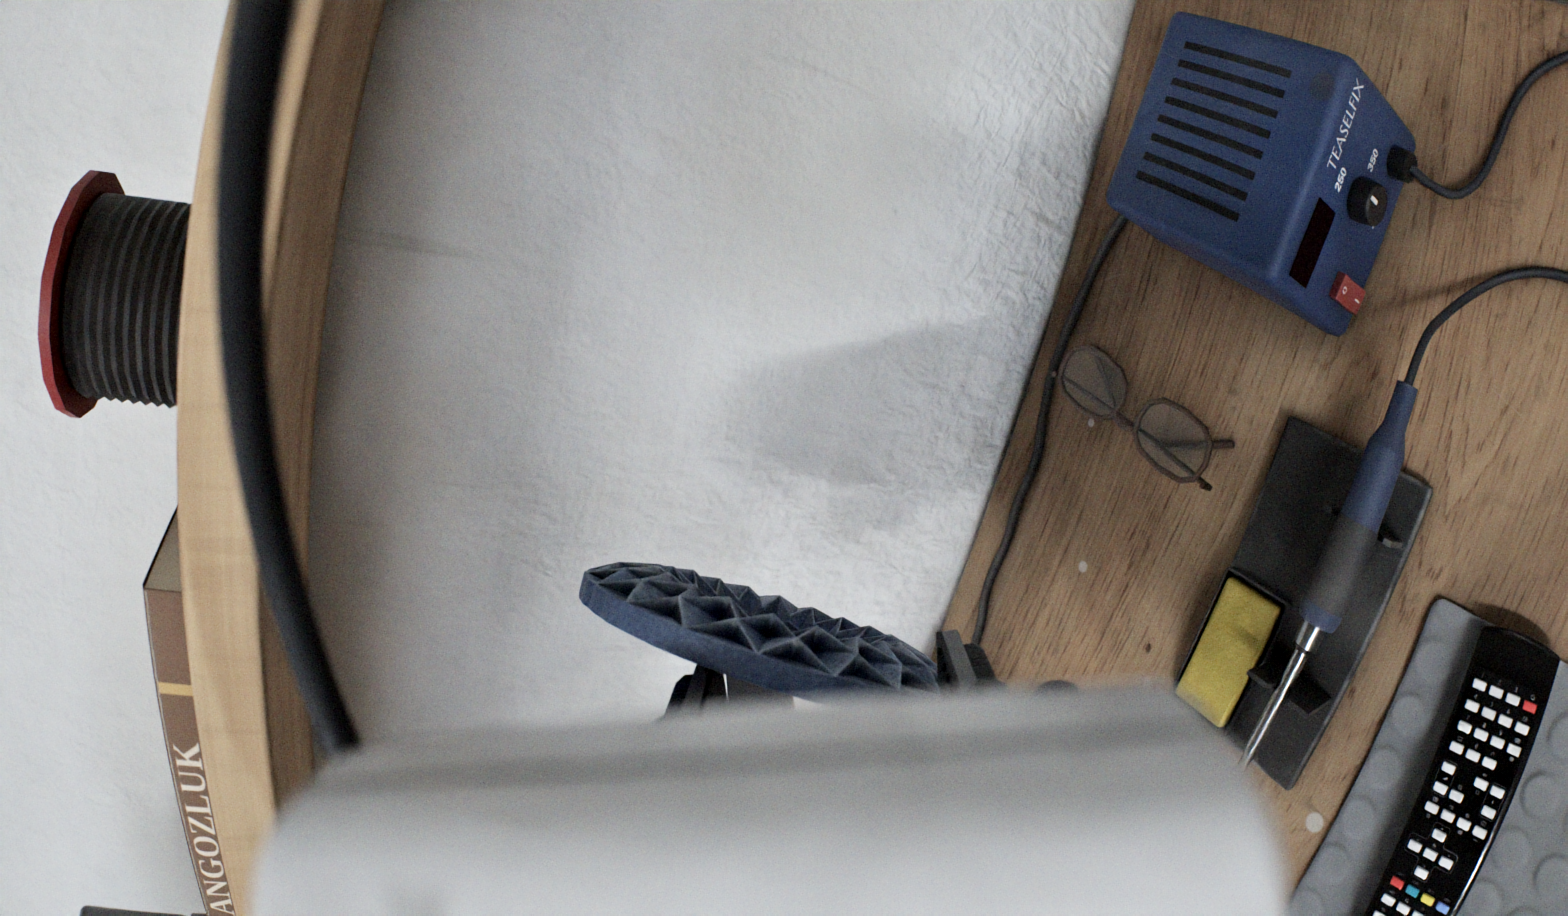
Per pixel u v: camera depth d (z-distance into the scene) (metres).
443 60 0.283
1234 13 0.378
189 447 0.130
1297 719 0.319
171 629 0.151
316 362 0.278
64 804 0.283
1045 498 0.503
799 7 0.352
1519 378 0.236
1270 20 0.355
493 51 0.292
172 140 0.232
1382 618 0.294
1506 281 0.239
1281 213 0.288
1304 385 0.346
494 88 0.299
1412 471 0.287
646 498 0.417
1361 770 0.287
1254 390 0.373
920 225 0.440
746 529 0.460
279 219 0.127
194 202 0.116
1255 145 0.299
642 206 0.355
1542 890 0.186
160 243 0.149
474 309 0.333
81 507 0.256
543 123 0.316
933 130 0.419
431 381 0.335
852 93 0.385
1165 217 0.346
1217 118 0.317
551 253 0.342
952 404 0.507
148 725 0.305
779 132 0.375
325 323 0.299
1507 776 0.207
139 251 0.144
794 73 0.365
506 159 0.315
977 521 0.566
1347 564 0.273
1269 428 0.364
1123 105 0.459
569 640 0.426
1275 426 0.360
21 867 0.272
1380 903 0.246
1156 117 0.350
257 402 0.062
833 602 0.520
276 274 0.131
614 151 0.338
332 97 0.165
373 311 0.309
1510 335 0.241
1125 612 0.438
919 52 0.394
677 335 0.391
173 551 0.162
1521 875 0.198
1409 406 0.257
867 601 0.537
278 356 0.153
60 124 0.199
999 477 0.542
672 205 0.363
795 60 0.363
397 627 0.368
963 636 0.557
